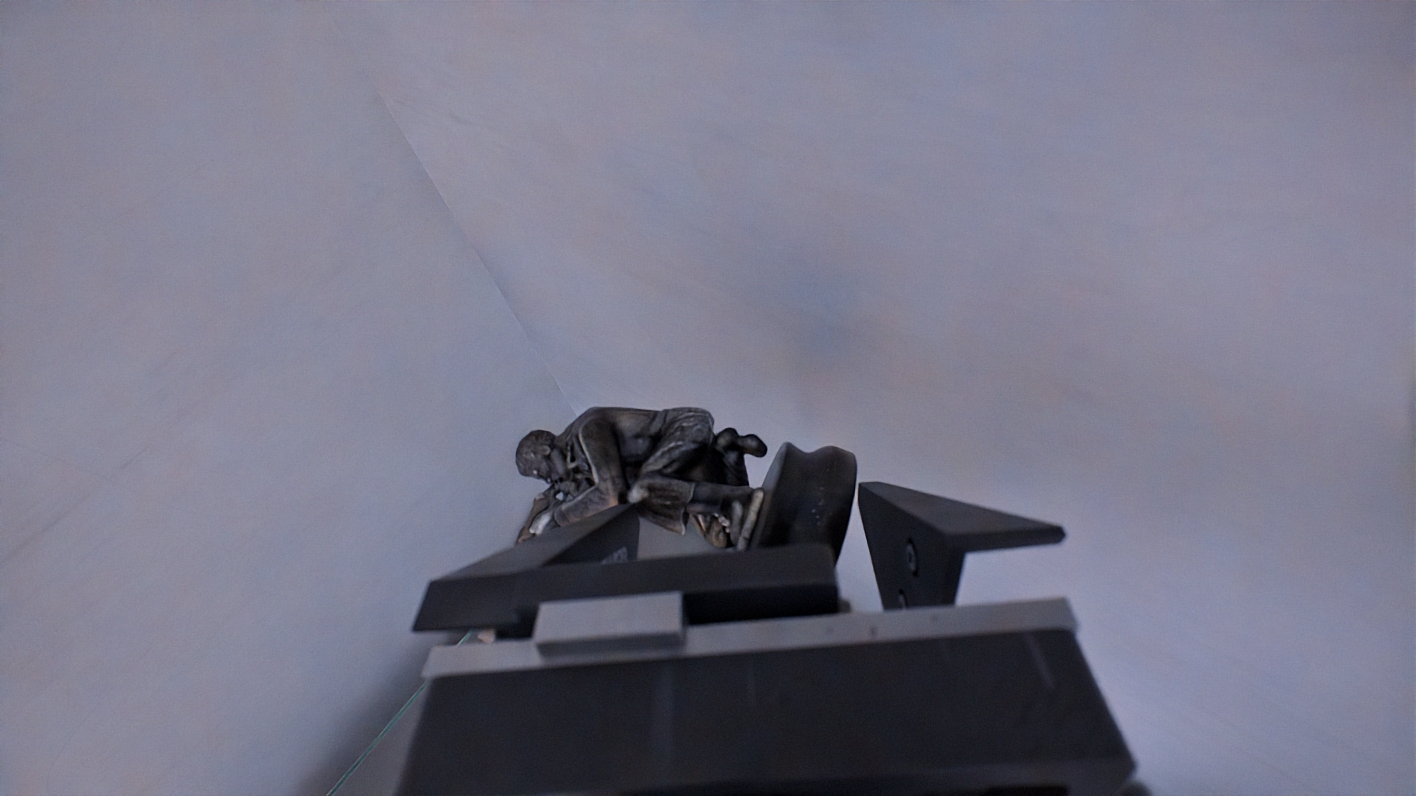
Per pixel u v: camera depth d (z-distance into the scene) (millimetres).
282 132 308
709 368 332
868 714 88
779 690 92
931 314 203
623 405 467
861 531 366
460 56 261
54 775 346
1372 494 155
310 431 381
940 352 214
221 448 345
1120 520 220
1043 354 187
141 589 342
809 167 190
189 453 333
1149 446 188
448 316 424
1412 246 115
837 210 195
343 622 459
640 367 391
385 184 357
